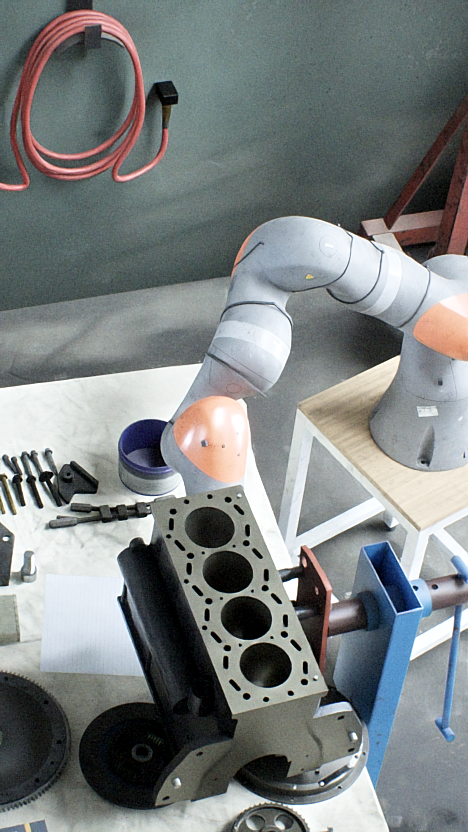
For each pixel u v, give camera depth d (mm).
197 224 5049
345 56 4790
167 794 3032
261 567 3052
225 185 4980
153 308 5109
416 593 3173
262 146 4922
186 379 3836
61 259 4986
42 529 3536
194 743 2941
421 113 5011
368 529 4638
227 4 4559
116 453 3683
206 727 3027
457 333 3657
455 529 4661
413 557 3910
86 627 3387
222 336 3421
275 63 4736
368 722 3298
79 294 5097
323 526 4453
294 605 3229
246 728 2936
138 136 4769
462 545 4628
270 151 4943
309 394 4937
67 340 4998
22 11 4389
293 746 3047
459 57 4910
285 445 4806
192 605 2992
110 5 4454
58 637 3367
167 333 5048
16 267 4957
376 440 3987
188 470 3359
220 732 2954
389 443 3957
